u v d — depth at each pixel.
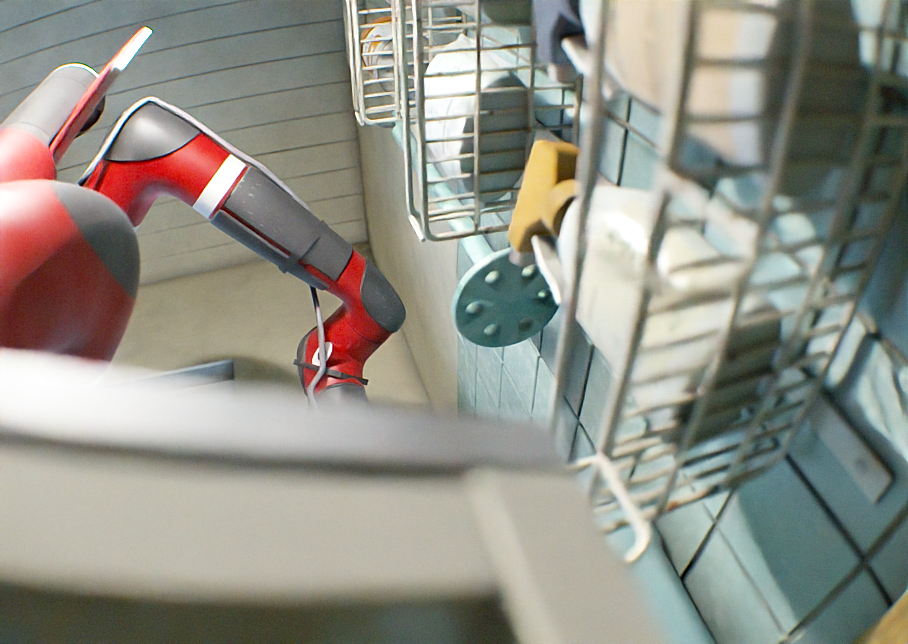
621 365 0.219
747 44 0.165
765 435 0.297
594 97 0.195
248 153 1.837
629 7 0.221
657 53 0.214
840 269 0.229
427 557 0.093
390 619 0.089
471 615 0.096
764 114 0.168
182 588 0.072
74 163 1.660
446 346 1.222
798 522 0.318
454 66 0.501
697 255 0.264
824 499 0.299
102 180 0.698
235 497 0.088
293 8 1.596
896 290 0.228
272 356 1.700
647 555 0.455
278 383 1.616
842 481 0.279
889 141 0.213
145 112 0.686
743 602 0.381
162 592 0.070
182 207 1.877
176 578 0.072
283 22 1.614
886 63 0.200
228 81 1.675
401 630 0.092
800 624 0.319
